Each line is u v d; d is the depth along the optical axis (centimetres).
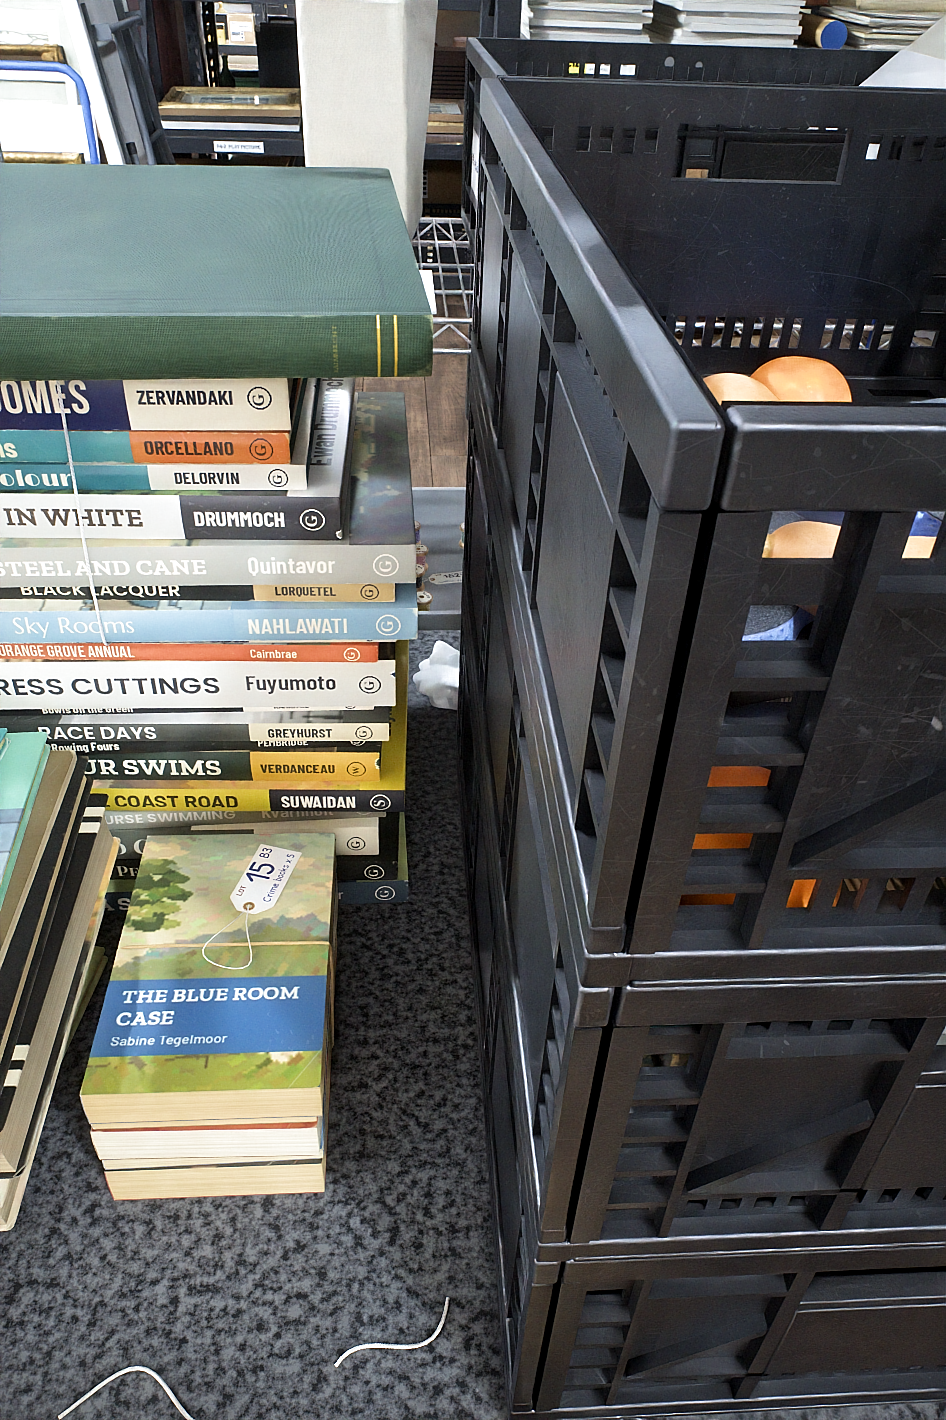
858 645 25.0
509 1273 54.4
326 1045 61.9
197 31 452.9
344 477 69.4
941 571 23.9
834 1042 34.8
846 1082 36.9
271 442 59.5
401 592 66.8
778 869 28.6
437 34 723.1
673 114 63.8
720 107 63.7
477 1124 67.3
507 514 50.2
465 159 130.5
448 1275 59.8
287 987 61.6
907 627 24.8
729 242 68.5
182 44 466.7
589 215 35.0
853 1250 43.2
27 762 66.9
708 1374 50.9
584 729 31.5
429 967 77.2
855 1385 53.8
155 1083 56.3
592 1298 47.0
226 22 1059.9
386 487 69.0
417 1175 64.4
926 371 74.7
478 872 72.9
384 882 80.6
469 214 131.4
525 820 46.1
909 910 31.2
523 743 46.9
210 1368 55.6
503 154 50.6
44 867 62.5
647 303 27.1
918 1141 38.0
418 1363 56.1
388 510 66.3
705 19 249.7
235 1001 60.7
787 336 72.6
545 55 125.4
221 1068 57.2
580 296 30.2
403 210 118.8
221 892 67.4
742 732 26.5
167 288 49.7
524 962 46.8
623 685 25.1
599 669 28.9
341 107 113.1
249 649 67.3
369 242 57.9
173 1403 54.2
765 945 30.9
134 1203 62.5
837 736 26.8
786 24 251.5
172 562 62.3
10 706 69.3
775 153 100.1
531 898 44.2
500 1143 58.6
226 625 65.0
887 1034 35.1
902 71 122.0
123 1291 58.5
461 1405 54.6
